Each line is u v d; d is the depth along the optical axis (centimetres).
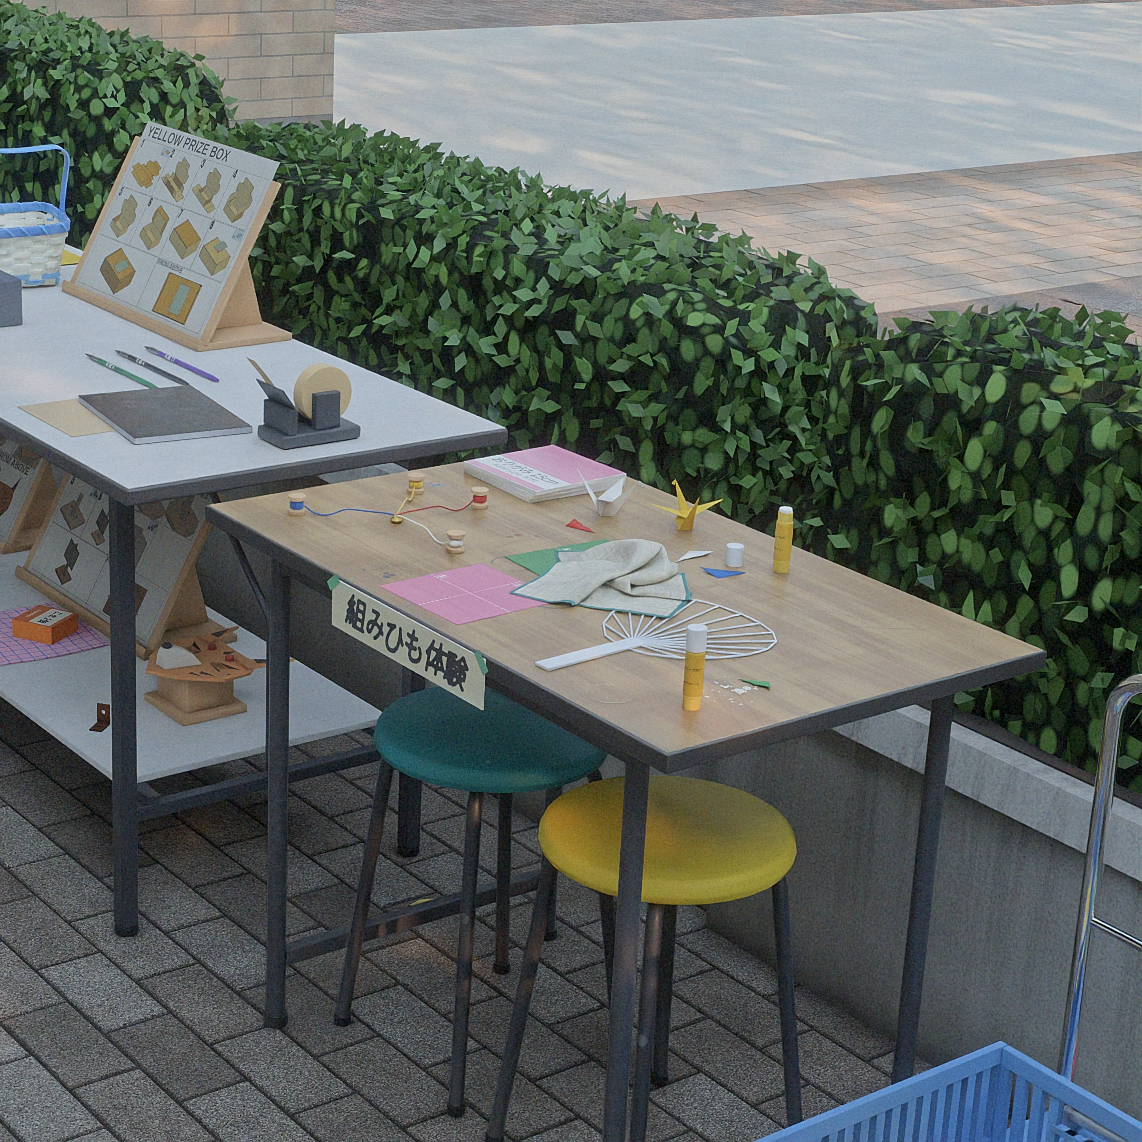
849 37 1406.4
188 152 392.9
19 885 353.6
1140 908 285.0
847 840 324.2
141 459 318.2
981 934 306.9
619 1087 258.6
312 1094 304.1
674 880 265.8
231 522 296.9
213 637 370.1
